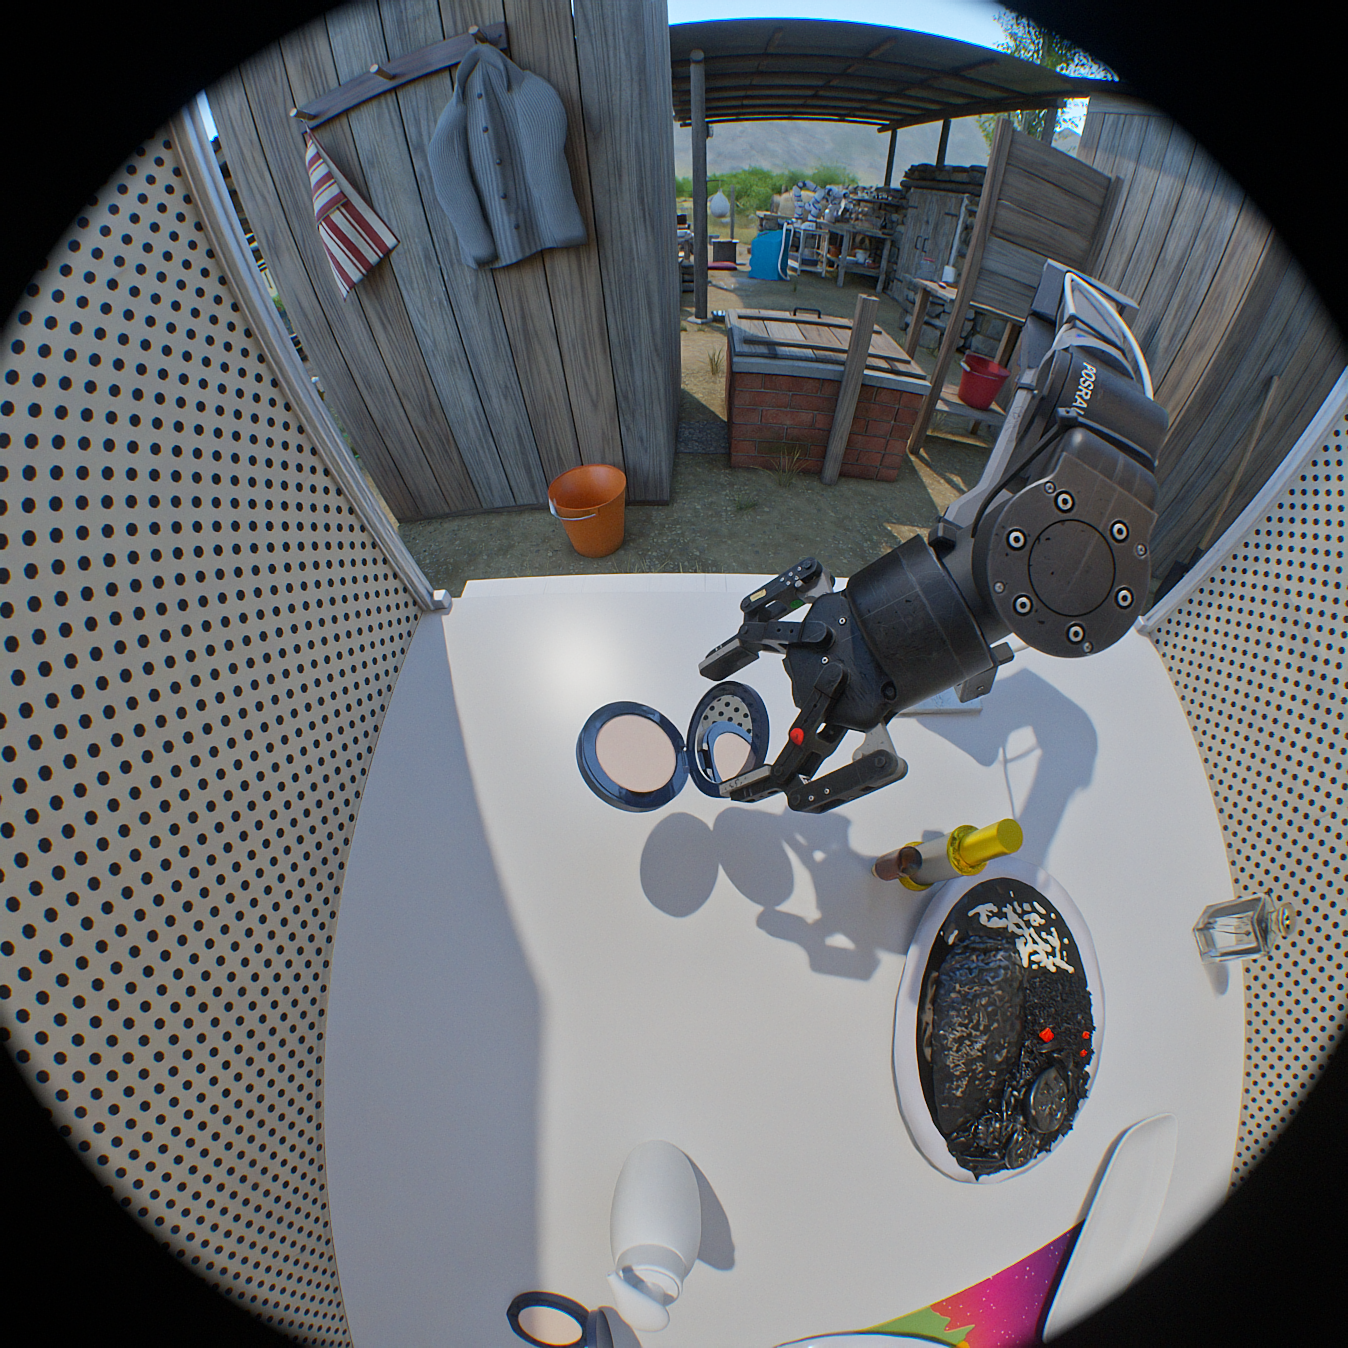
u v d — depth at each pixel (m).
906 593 0.174
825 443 1.605
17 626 0.069
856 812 0.371
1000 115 2.183
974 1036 0.235
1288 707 0.211
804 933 0.322
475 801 0.388
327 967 0.297
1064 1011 0.227
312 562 0.316
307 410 0.258
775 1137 0.235
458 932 0.328
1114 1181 0.126
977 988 0.256
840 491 1.684
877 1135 0.226
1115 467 0.084
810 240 5.200
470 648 0.476
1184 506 1.070
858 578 0.199
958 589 0.172
